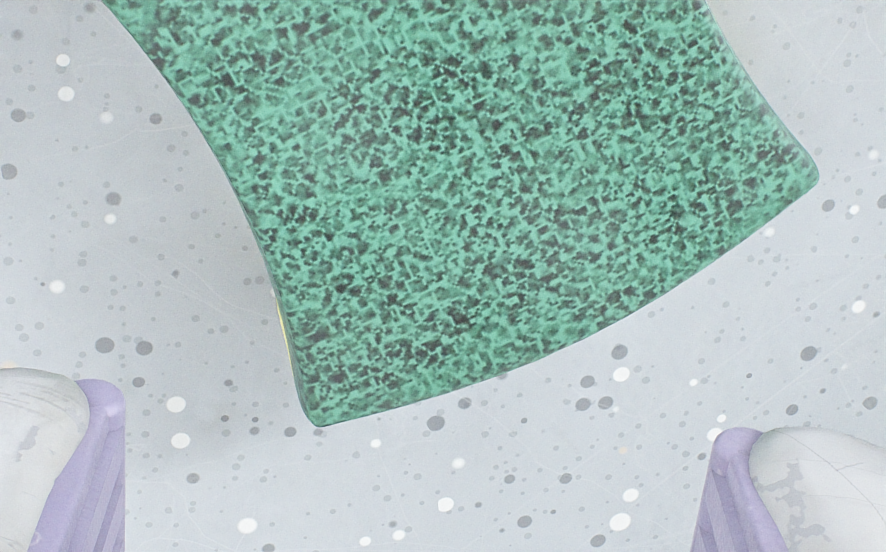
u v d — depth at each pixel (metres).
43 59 0.199
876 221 0.239
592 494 0.253
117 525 0.102
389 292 0.194
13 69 0.199
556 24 0.182
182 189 0.212
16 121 0.202
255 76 0.177
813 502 0.096
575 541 0.257
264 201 0.185
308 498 0.241
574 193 0.193
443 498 0.247
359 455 0.239
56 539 0.088
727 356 0.245
